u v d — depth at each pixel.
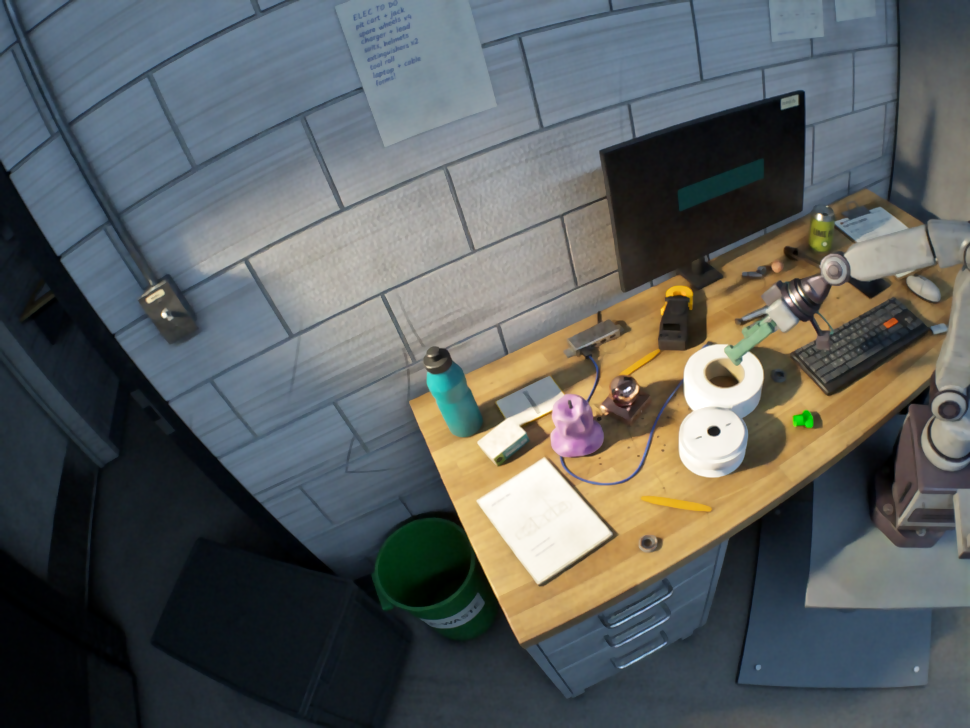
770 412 0.992
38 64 0.552
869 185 1.475
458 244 1.104
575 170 1.094
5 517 1.598
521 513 0.978
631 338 1.221
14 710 0.905
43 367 2.123
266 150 0.844
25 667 1.067
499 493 1.019
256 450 1.220
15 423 1.915
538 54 0.911
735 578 1.470
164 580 1.930
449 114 0.928
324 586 1.319
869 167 1.424
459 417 1.093
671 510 0.914
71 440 2.363
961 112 1.059
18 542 1.616
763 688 1.210
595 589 0.851
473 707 1.392
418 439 1.393
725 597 1.439
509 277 1.199
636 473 0.985
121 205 0.783
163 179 0.794
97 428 2.456
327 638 1.209
